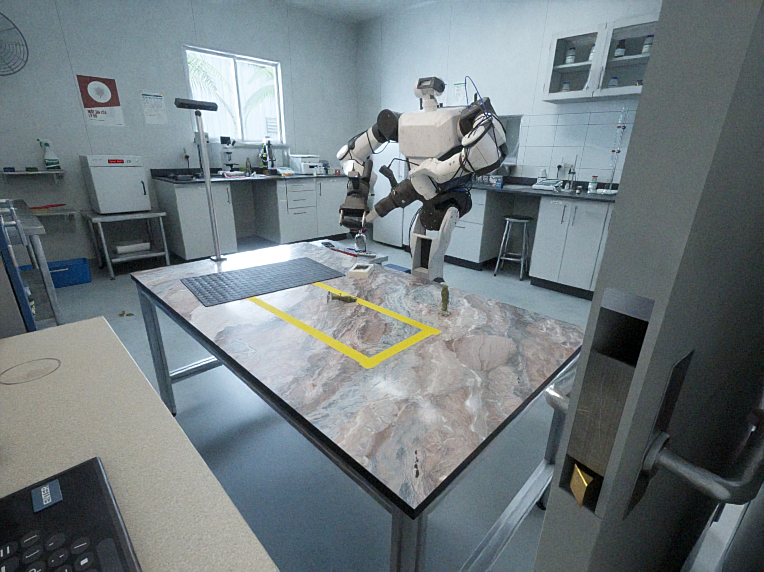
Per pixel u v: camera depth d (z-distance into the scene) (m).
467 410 0.801
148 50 3.821
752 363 0.573
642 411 0.255
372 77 5.418
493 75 4.183
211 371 2.211
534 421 1.863
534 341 1.099
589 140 3.668
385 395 0.844
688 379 0.318
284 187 4.495
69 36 3.407
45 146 3.411
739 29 0.174
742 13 0.173
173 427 0.709
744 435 0.931
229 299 1.338
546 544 0.322
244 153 4.750
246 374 0.938
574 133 3.745
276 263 1.760
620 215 0.228
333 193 5.020
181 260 4.290
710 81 0.185
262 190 4.681
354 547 1.259
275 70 4.821
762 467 0.292
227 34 4.279
